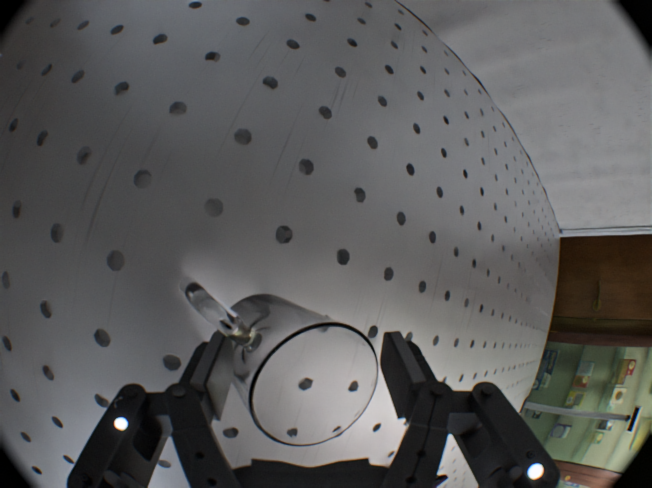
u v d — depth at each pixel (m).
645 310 0.389
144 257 0.138
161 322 0.142
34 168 0.088
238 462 0.156
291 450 0.181
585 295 0.822
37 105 0.079
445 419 0.062
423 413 0.066
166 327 0.143
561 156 0.433
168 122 0.144
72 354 0.103
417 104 0.266
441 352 0.279
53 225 0.103
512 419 0.053
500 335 0.379
